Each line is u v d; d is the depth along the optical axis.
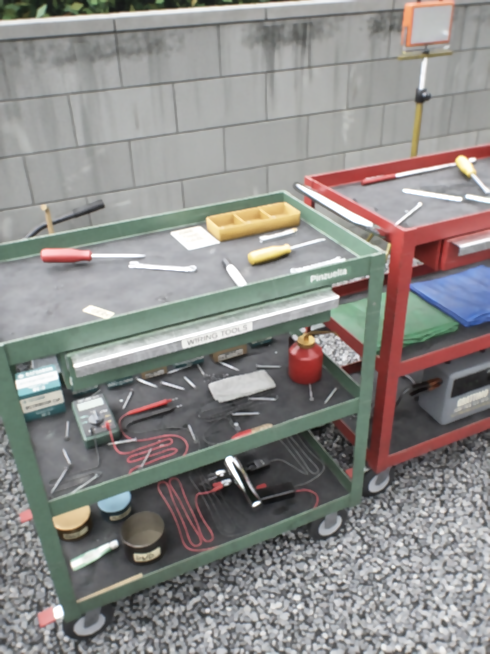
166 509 1.560
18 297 1.162
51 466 1.270
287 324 1.169
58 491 1.208
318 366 1.468
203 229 1.420
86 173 2.348
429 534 1.657
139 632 1.449
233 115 2.487
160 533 1.494
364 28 2.549
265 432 1.293
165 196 2.529
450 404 1.754
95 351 1.010
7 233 2.329
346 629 1.439
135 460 1.274
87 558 1.434
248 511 1.546
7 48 2.042
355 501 1.548
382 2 2.520
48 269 1.264
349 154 2.812
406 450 1.665
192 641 1.425
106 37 2.153
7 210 2.293
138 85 2.276
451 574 1.550
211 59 2.344
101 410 1.374
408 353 1.584
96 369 0.995
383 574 1.555
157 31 2.215
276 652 1.397
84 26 2.101
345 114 2.704
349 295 1.861
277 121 2.582
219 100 2.433
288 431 1.322
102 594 1.317
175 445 1.313
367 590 1.525
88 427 1.326
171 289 1.170
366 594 1.511
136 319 1.029
